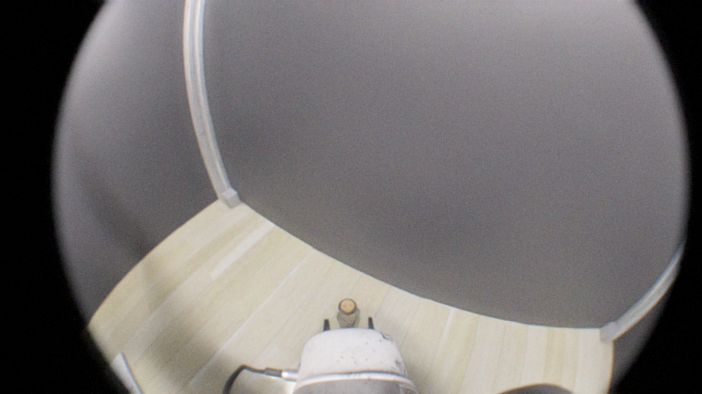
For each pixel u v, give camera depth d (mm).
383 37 102
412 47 99
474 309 186
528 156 96
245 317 168
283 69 147
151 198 192
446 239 156
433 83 105
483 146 108
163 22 106
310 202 218
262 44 142
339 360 85
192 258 214
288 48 134
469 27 78
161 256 193
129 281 118
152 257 183
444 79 100
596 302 91
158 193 205
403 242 181
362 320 190
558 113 74
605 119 54
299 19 116
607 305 79
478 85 93
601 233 78
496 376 112
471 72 91
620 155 53
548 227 105
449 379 124
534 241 116
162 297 138
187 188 265
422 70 103
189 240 241
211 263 218
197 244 239
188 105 225
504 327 166
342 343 100
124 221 135
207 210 309
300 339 162
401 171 145
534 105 81
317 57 128
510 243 128
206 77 216
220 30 156
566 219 95
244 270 224
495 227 129
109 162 100
